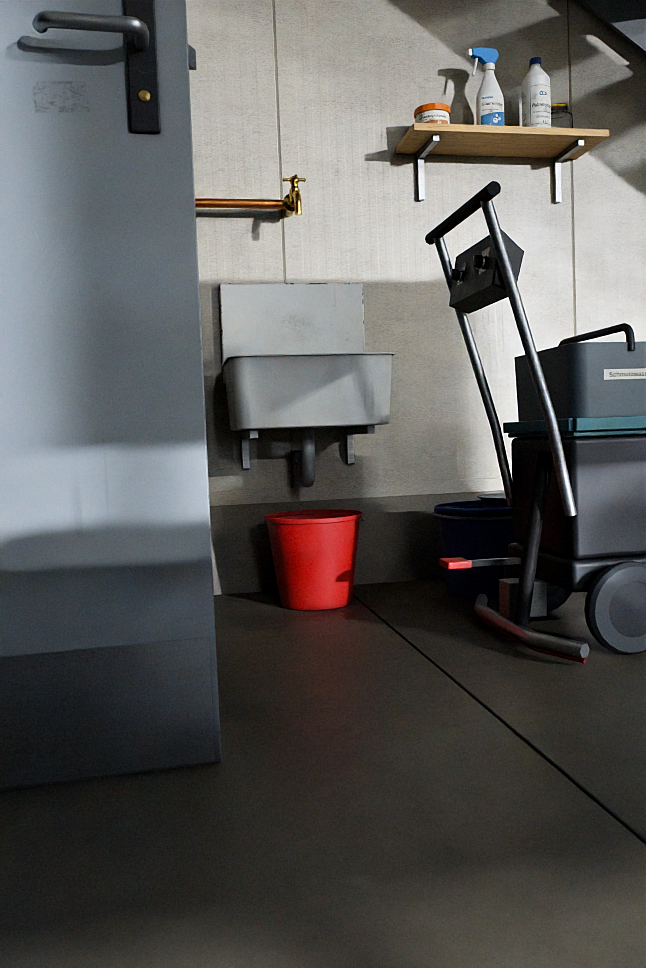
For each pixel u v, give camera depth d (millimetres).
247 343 2451
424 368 2594
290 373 2142
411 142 2443
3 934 792
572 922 776
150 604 1141
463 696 1451
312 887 854
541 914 791
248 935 776
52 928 799
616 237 2698
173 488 1140
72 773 1126
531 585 1765
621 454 1709
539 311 2659
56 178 1086
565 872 864
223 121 2438
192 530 1149
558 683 1504
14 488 1093
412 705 1414
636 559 1719
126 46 1098
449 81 2564
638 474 1719
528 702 1406
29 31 1070
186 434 1141
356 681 1565
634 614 1660
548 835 944
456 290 1883
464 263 1851
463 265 1856
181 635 1152
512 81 2603
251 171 2461
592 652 1702
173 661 1150
